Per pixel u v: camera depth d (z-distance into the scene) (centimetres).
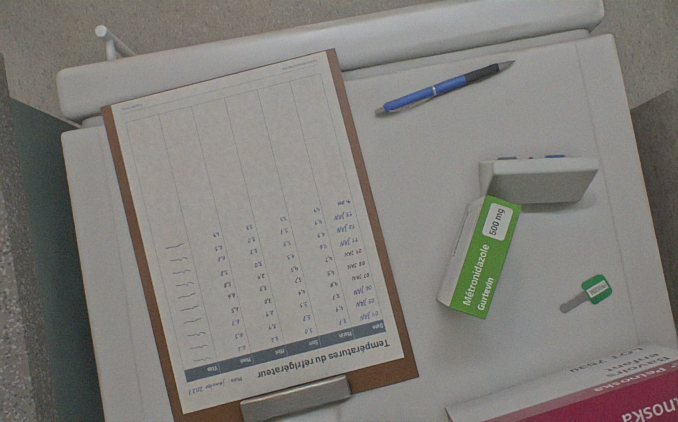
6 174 61.5
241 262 65.3
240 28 153.9
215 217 65.6
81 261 65.9
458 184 66.1
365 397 64.9
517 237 65.8
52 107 153.0
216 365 64.7
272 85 66.4
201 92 66.4
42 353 62.2
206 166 66.0
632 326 65.2
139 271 65.5
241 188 65.8
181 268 65.3
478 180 66.2
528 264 65.6
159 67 67.4
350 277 65.2
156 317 65.2
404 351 64.9
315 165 65.9
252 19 154.0
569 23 67.8
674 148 67.8
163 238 65.5
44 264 65.8
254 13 154.1
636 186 66.0
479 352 65.1
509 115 66.5
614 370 59.3
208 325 65.0
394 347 64.8
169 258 65.4
